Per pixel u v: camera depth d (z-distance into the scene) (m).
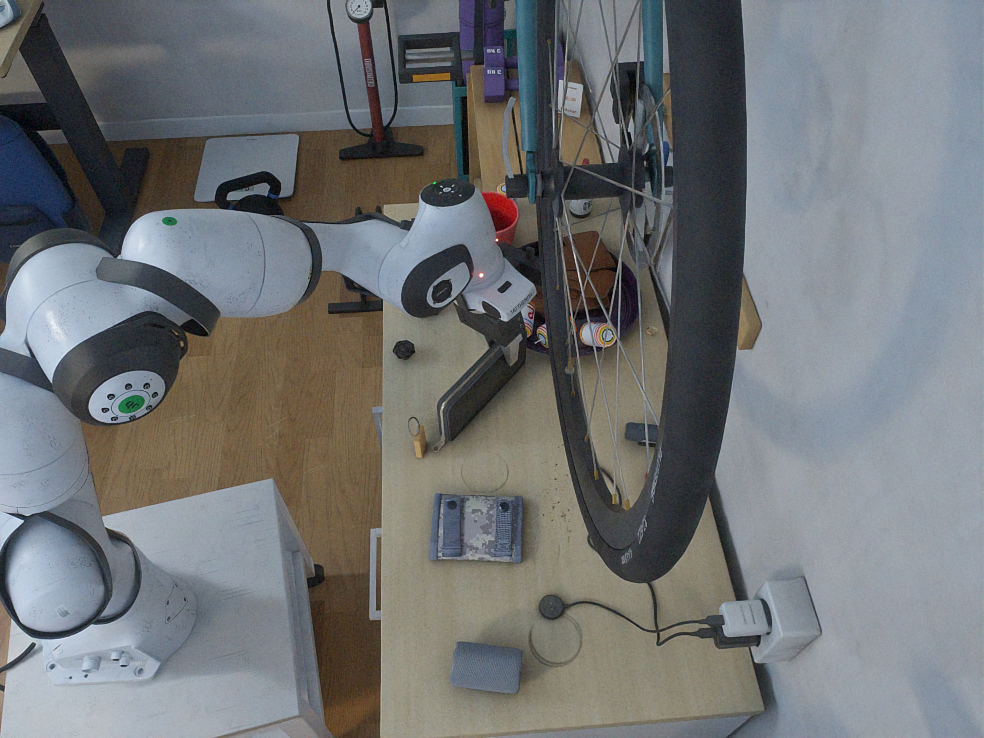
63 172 2.202
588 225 1.500
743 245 0.375
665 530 0.478
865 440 0.746
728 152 0.356
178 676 1.156
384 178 2.457
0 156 1.973
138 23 2.263
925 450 0.650
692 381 0.399
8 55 1.596
